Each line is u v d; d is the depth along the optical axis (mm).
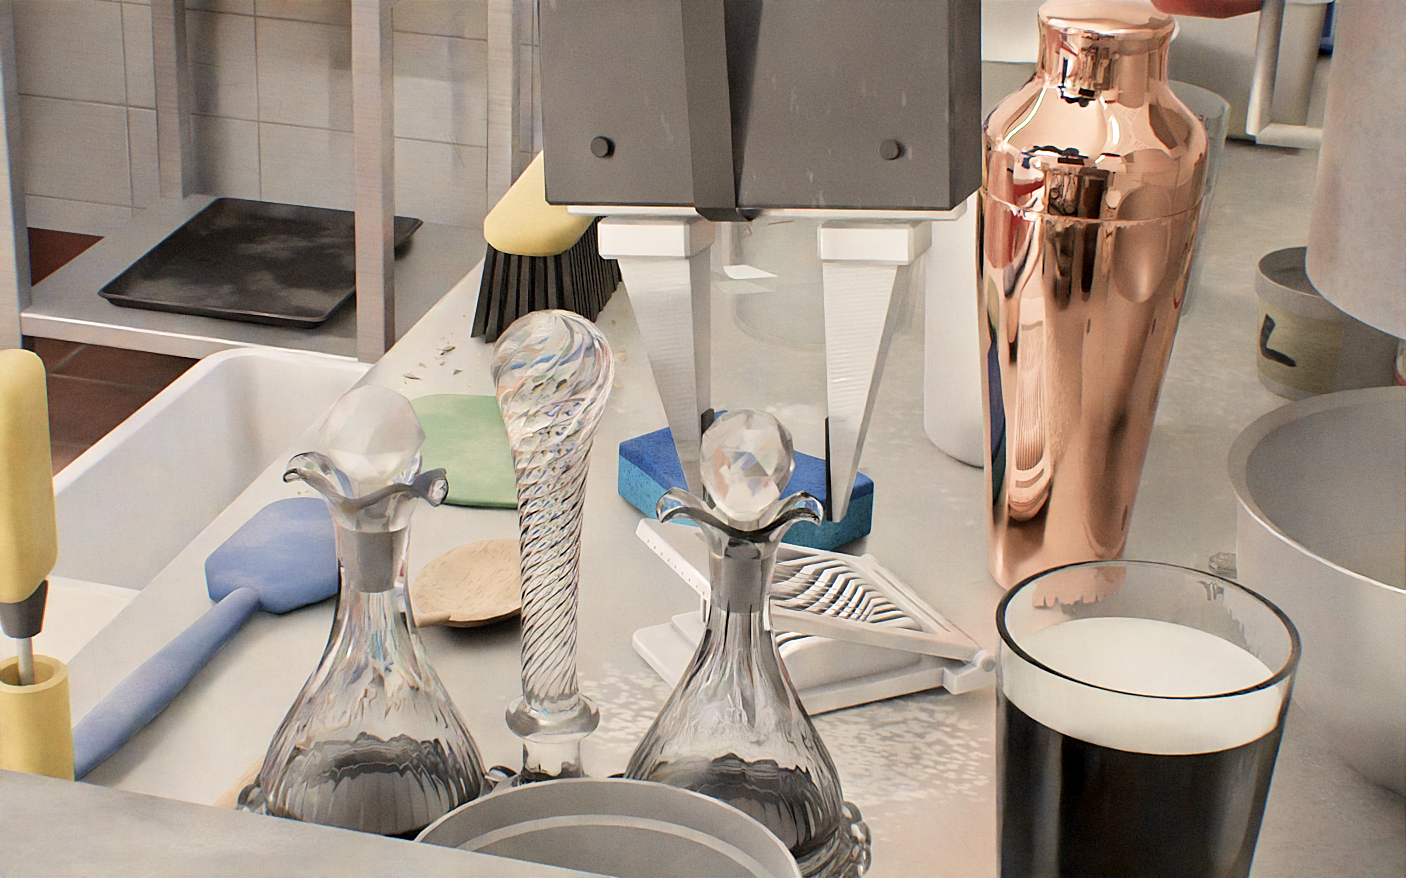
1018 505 1088
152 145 3773
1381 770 954
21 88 3793
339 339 3243
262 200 3760
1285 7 1683
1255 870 918
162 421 1786
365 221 3113
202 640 1031
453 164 3662
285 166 3731
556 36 779
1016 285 1043
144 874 330
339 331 3267
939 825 949
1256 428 1008
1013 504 1090
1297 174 1666
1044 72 1031
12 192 3227
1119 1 1032
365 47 3029
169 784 957
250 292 3376
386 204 3110
